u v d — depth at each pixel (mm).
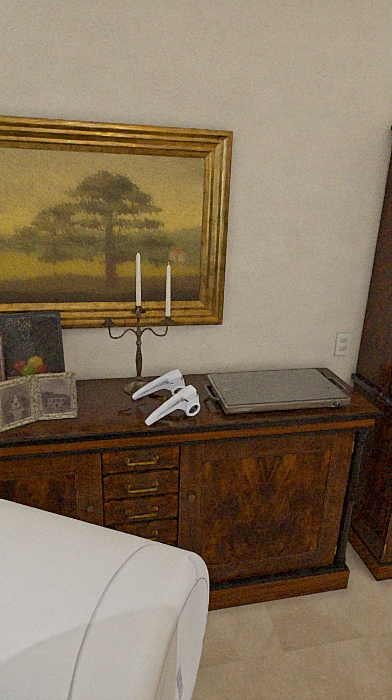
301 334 2239
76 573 216
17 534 239
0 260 1814
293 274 2125
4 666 192
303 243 2086
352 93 1913
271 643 1903
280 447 1864
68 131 1690
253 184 1949
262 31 1764
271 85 1835
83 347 2026
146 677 183
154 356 2112
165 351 2116
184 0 1676
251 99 1836
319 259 2128
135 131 1731
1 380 1725
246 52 1776
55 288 1895
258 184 1954
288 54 1811
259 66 1803
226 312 2117
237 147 1886
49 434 1601
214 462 1826
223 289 2009
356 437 1933
